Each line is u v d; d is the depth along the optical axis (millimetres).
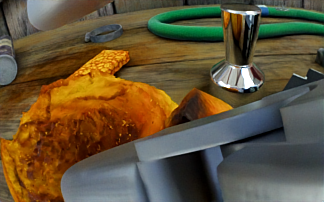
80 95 95
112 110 86
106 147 81
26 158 76
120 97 90
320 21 381
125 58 271
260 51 269
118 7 529
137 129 86
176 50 293
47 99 98
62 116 85
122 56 266
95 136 80
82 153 77
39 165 70
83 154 77
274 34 298
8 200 123
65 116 84
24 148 76
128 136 84
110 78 110
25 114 97
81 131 79
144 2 522
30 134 79
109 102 88
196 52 282
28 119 92
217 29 293
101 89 97
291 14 379
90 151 78
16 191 77
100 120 82
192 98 67
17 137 81
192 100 67
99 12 535
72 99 94
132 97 94
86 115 82
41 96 97
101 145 80
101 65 251
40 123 84
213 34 294
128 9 533
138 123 88
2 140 80
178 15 390
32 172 71
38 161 71
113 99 91
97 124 82
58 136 76
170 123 71
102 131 80
